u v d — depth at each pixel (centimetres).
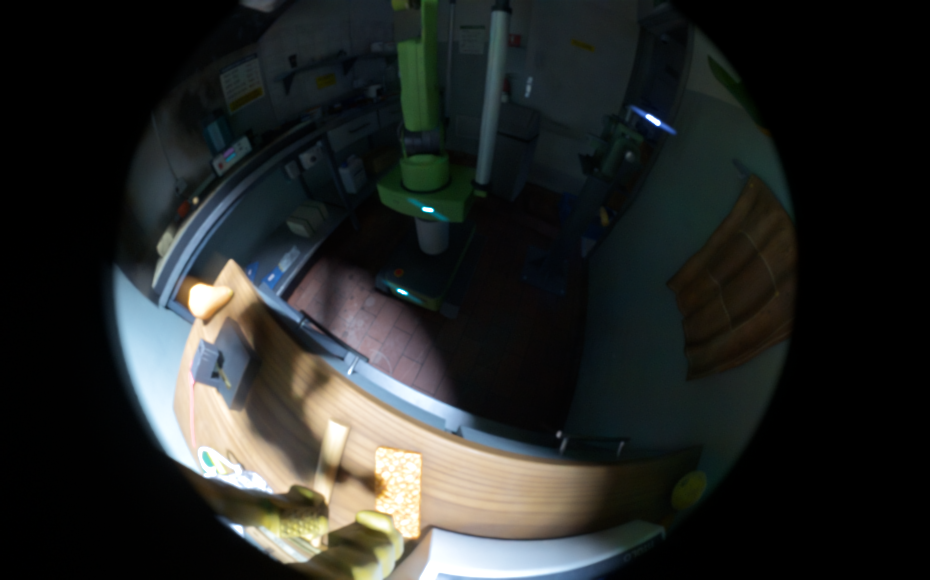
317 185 147.5
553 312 115.1
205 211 33.7
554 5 39.6
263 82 46.4
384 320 109.4
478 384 91.6
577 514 6.8
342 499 8.4
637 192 76.5
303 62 61.8
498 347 103.1
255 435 9.8
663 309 44.3
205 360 8.7
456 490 11.0
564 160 159.1
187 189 32.5
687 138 29.8
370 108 96.8
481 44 104.8
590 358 82.2
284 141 60.1
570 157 153.6
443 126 55.3
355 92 125.1
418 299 100.8
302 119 76.8
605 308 87.4
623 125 41.5
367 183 147.5
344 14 48.3
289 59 45.7
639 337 52.8
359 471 11.3
